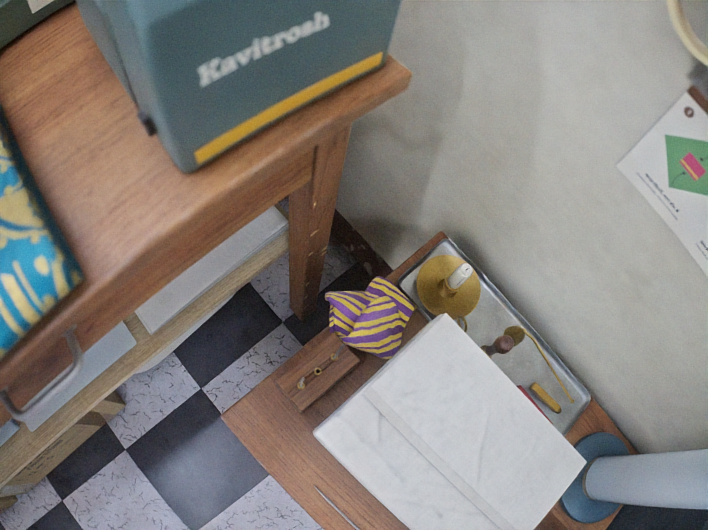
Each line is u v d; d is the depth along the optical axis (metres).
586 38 0.336
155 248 0.286
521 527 0.471
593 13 0.312
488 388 0.535
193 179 0.299
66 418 0.581
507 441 0.512
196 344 1.007
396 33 0.525
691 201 0.342
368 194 0.870
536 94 0.428
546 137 0.455
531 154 0.489
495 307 0.685
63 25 0.344
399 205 0.806
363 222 0.968
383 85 0.353
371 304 0.602
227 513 0.874
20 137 0.292
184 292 0.674
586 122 0.399
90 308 0.273
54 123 0.301
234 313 1.047
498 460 0.502
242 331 1.035
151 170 0.297
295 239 0.672
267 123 0.311
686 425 0.506
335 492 0.557
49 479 0.815
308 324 1.064
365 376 0.623
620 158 0.390
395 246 0.922
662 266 0.419
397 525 0.549
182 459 0.904
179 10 0.176
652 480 0.431
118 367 0.628
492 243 0.659
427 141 0.628
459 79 0.501
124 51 0.225
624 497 0.481
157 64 0.196
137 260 0.279
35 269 0.224
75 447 0.846
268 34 0.234
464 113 0.533
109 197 0.286
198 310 0.682
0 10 0.284
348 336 0.583
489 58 0.444
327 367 0.566
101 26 0.252
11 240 0.226
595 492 0.547
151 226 0.283
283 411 0.590
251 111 0.286
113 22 0.208
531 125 0.461
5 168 0.248
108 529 0.802
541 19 0.360
